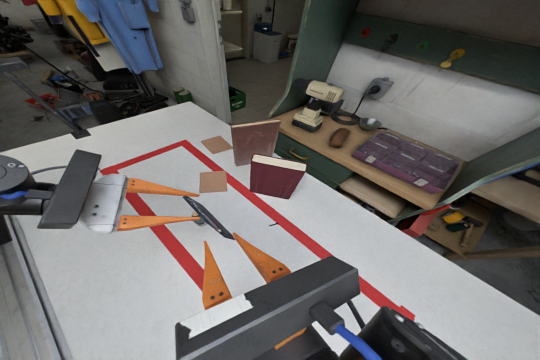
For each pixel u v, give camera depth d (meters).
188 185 0.670
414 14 0.602
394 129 0.889
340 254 0.544
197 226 0.572
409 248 0.568
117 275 0.475
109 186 0.279
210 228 0.571
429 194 0.649
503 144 0.674
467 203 1.480
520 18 0.487
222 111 2.005
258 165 0.489
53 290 0.447
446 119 0.733
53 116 2.111
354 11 0.687
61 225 0.191
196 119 0.933
